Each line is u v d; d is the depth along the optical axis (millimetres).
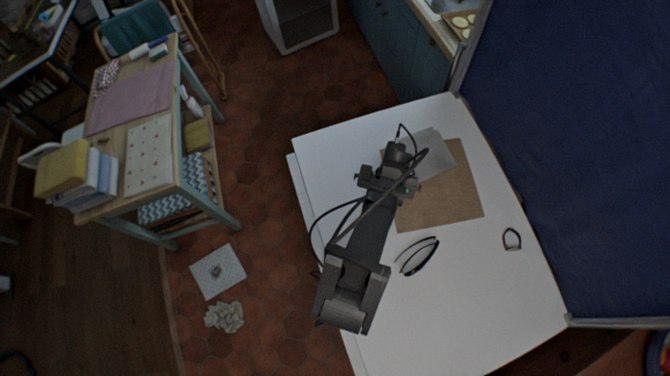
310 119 2008
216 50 2350
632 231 451
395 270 787
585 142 536
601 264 559
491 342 694
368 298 375
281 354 1462
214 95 2150
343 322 387
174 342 1488
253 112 2060
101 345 1469
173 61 1253
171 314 1552
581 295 636
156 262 1679
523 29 595
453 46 1022
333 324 395
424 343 709
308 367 1432
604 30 395
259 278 1626
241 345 1484
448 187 865
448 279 768
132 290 1611
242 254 1682
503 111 796
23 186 1973
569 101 541
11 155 2136
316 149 937
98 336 1492
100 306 1569
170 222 1474
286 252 1677
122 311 1559
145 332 1510
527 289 739
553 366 777
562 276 716
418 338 715
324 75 2153
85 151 854
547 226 744
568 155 599
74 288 1615
